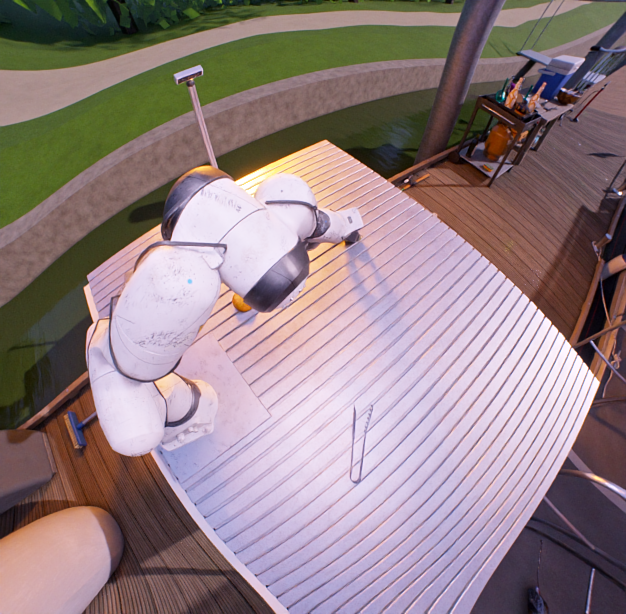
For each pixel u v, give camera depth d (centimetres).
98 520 94.5
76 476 115.0
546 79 208.1
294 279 31.5
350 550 54.6
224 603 92.1
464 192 225.8
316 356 78.0
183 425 58.8
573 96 207.3
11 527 101.9
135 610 89.3
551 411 69.3
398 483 62.6
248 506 60.4
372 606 46.3
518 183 241.0
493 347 79.5
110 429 31.7
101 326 38.0
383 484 62.6
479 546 52.3
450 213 211.9
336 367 76.7
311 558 54.2
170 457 62.8
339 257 93.7
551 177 257.3
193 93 67.3
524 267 189.6
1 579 64.2
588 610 68.7
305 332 81.3
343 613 45.6
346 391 73.7
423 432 68.5
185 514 114.7
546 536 87.6
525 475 60.7
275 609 46.0
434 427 70.1
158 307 25.1
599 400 119.6
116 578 94.3
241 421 68.2
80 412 134.2
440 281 91.6
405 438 68.1
